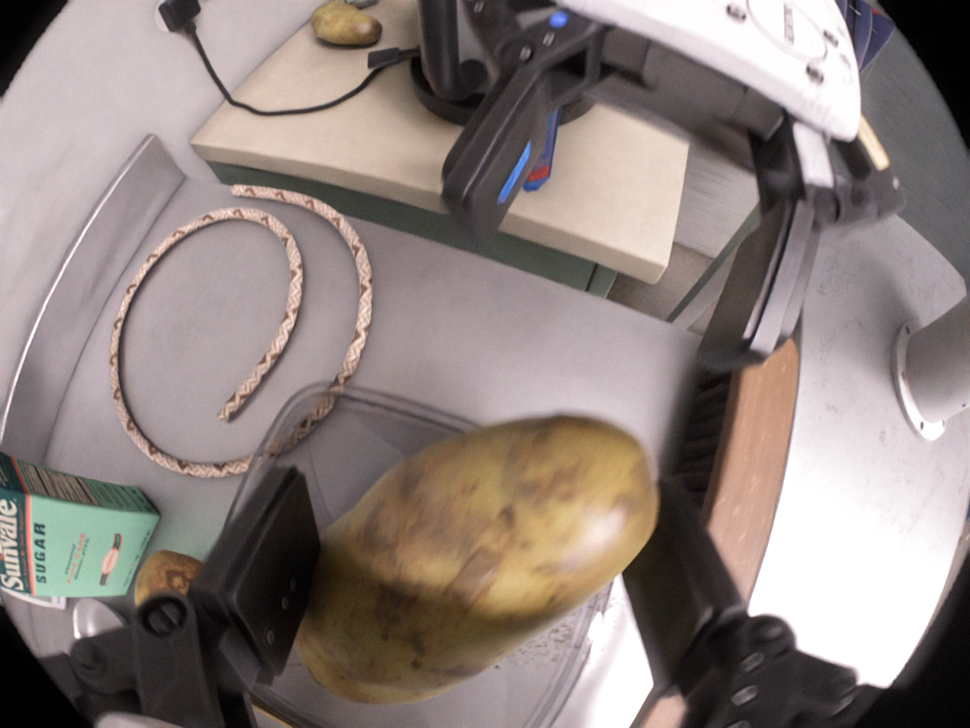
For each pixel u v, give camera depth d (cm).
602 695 21.4
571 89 11.4
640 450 7.7
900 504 23.6
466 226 10.3
